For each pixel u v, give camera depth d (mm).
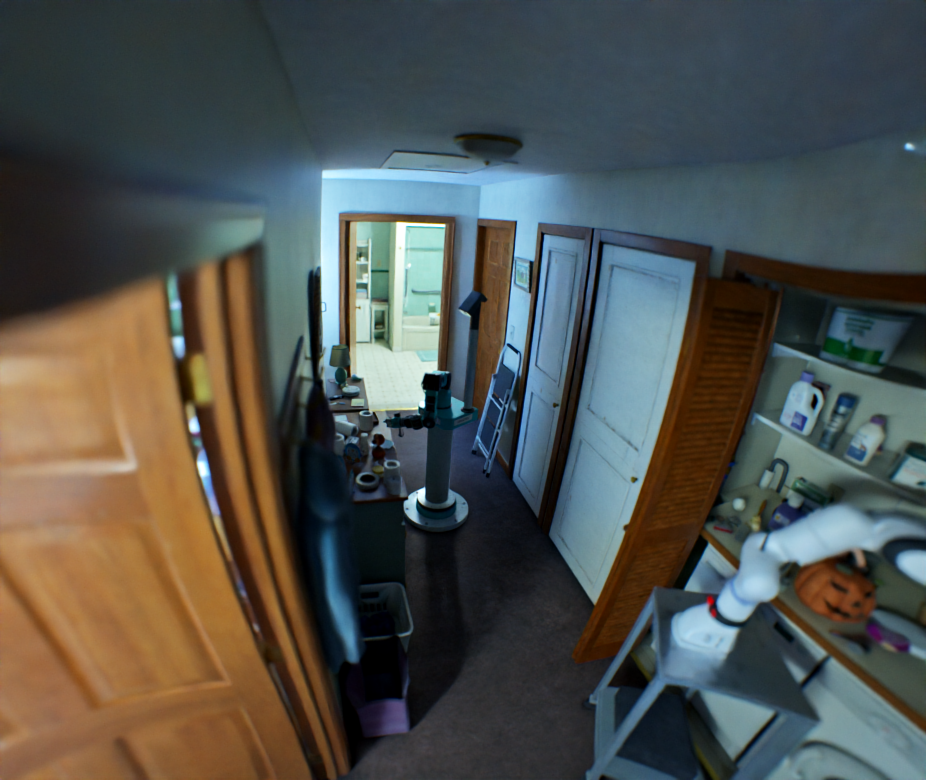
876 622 1145
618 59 636
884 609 1221
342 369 3230
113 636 737
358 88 948
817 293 1030
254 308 622
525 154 1894
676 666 1002
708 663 1001
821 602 1142
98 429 572
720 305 1176
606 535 2212
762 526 1643
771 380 1699
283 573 831
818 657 1129
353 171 3034
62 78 161
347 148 1943
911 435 1358
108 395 564
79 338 513
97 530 639
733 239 1298
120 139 200
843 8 476
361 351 6557
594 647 1838
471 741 1508
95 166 179
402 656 1678
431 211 3942
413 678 1817
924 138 800
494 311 3990
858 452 1285
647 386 1881
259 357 654
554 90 876
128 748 898
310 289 2013
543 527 2944
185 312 589
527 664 1916
